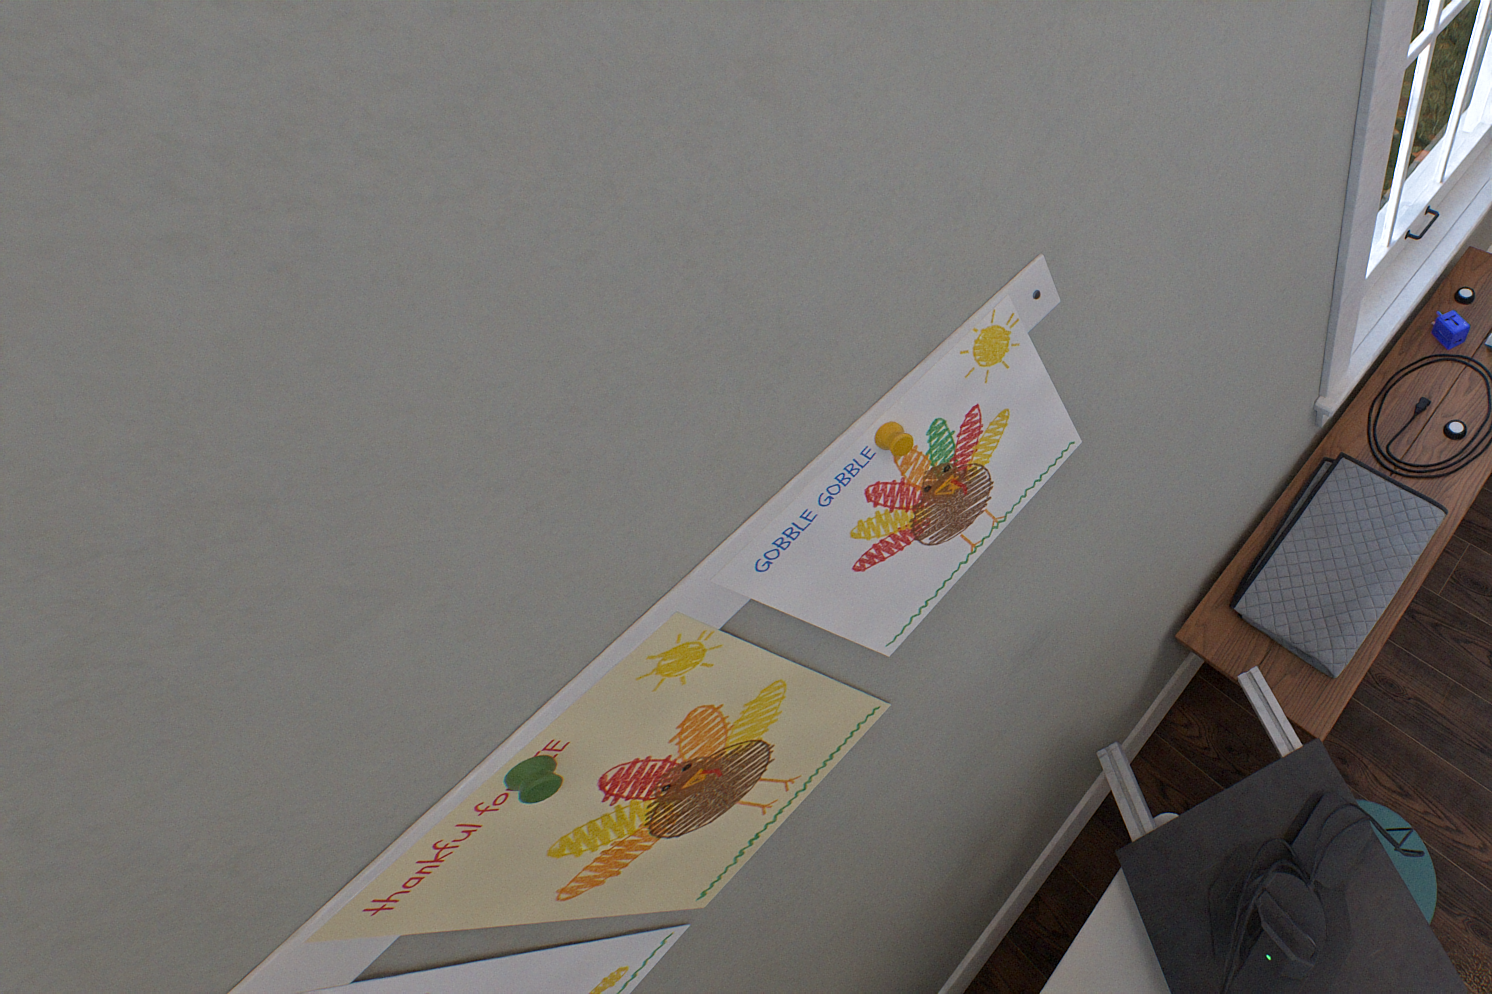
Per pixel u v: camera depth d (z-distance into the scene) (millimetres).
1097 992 982
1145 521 937
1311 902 897
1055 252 511
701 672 434
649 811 458
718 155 301
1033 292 507
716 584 410
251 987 315
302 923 323
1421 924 936
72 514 210
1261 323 913
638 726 416
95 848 252
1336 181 875
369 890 335
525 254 265
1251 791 1047
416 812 340
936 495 534
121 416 208
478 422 280
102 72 178
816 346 389
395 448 263
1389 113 857
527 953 436
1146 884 1002
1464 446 1405
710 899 563
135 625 232
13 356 188
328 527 259
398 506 273
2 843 233
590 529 338
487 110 238
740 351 354
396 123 222
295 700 278
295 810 297
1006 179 439
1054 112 442
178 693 249
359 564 272
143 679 240
